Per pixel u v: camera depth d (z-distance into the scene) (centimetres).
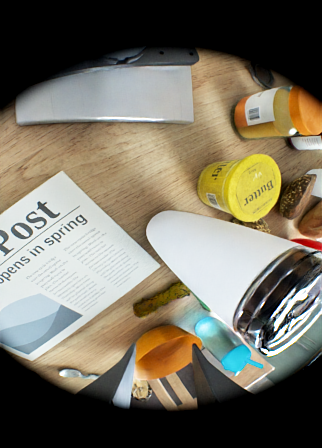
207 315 40.7
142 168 23.0
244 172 20.7
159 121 21.0
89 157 19.9
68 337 26.9
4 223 17.7
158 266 28.5
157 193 25.0
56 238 20.6
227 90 23.9
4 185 17.2
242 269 10.9
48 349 25.1
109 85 16.8
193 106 22.8
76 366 29.8
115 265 25.2
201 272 13.4
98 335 29.3
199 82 21.9
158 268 29.7
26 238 19.2
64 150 18.6
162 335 29.8
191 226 17.2
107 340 30.6
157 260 29.0
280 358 129.2
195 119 23.6
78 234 21.6
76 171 19.9
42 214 19.1
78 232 21.5
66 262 22.1
